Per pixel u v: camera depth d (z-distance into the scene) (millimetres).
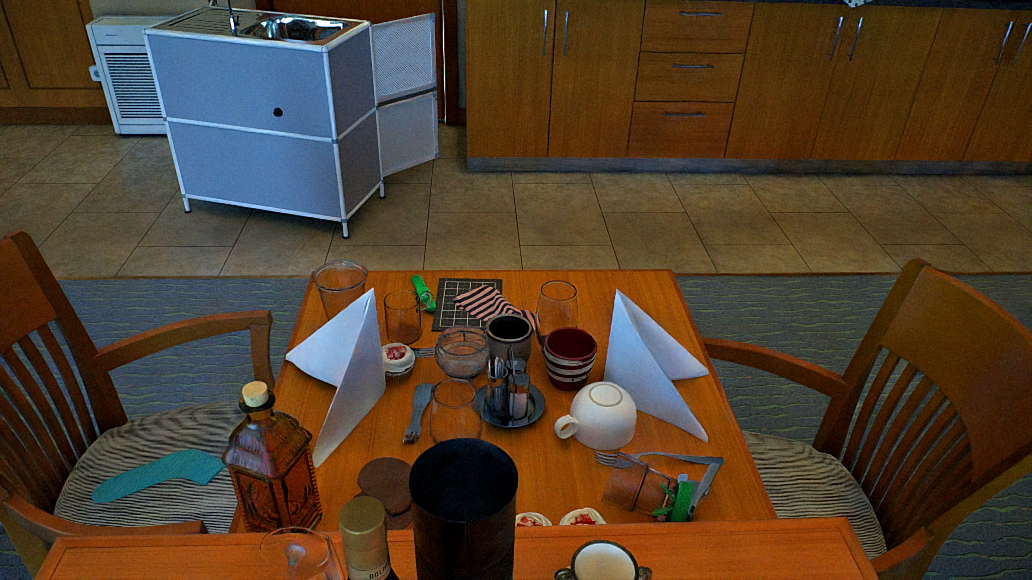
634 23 3283
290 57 2727
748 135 3620
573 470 1097
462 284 1499
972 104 3589
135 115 3890
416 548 701
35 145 3835
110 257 2940
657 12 3261
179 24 2893
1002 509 2000
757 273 2984
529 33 3283
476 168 3705
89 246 3006
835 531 876
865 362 1409
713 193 3586
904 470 1336
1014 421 1090
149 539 843
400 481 1054
